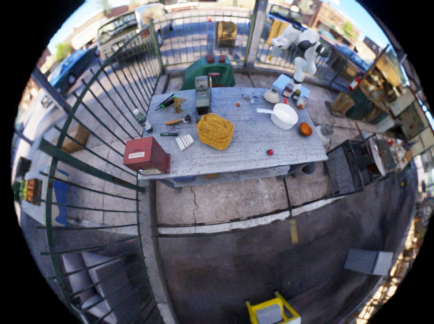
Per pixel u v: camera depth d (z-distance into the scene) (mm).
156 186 1440
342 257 1178
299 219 1405
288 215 1418
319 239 1308
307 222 1393
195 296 1004
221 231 1325
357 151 1286
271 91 906
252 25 1314
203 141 776
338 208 1467
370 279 843
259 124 880
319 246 1272
